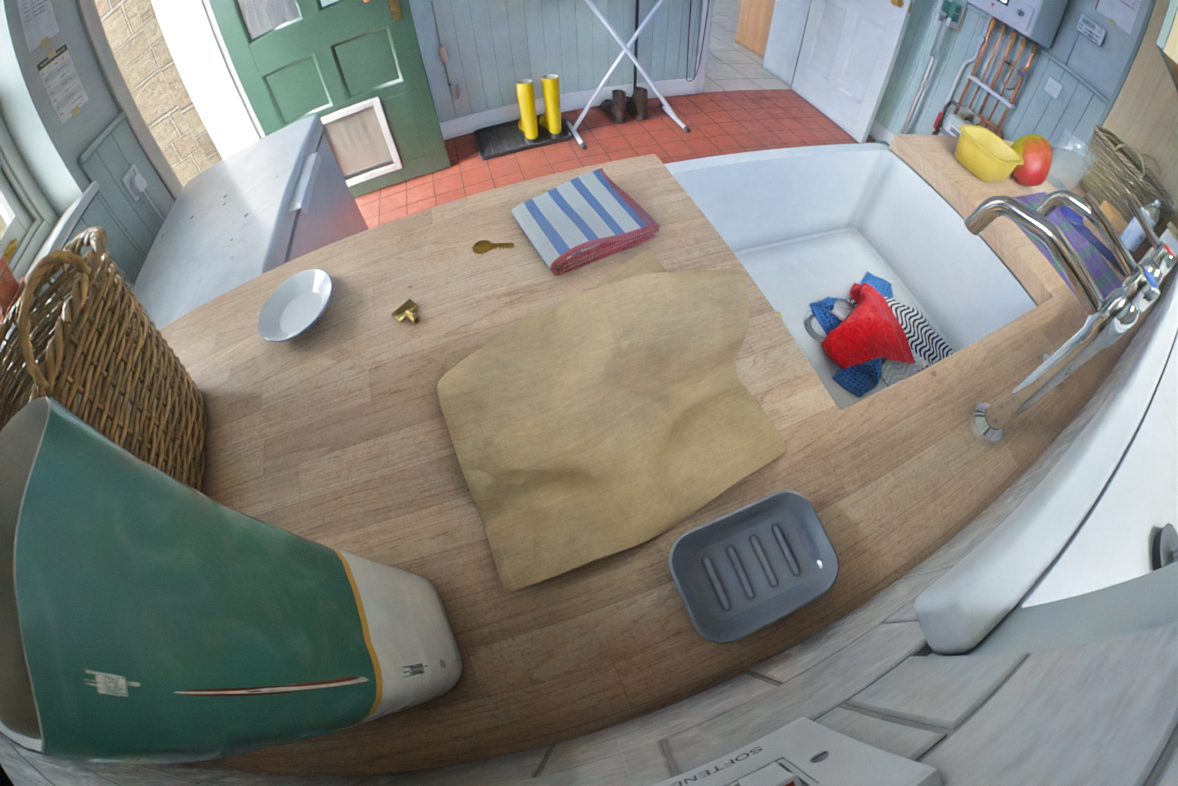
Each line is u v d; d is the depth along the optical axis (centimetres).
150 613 5.8
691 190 67.8
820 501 34.1
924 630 14.4
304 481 34.1
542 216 49.0
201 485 32.1
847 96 227.5
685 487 34.4
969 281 65.9
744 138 228.1
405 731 24.1
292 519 32.2
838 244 88.8
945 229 67.4
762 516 32.9
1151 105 49.5
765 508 32.8
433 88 198.2
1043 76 112.4
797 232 86.9
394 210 193.6
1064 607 9.5
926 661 13.0
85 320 16.6
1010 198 27.0
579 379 32.5
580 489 34.4
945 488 34.2
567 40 202.7
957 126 166.3
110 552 5.4
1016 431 36.9
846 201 83.2
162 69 91.0
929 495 33.9
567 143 220.7
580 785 15.2
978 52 138.9
